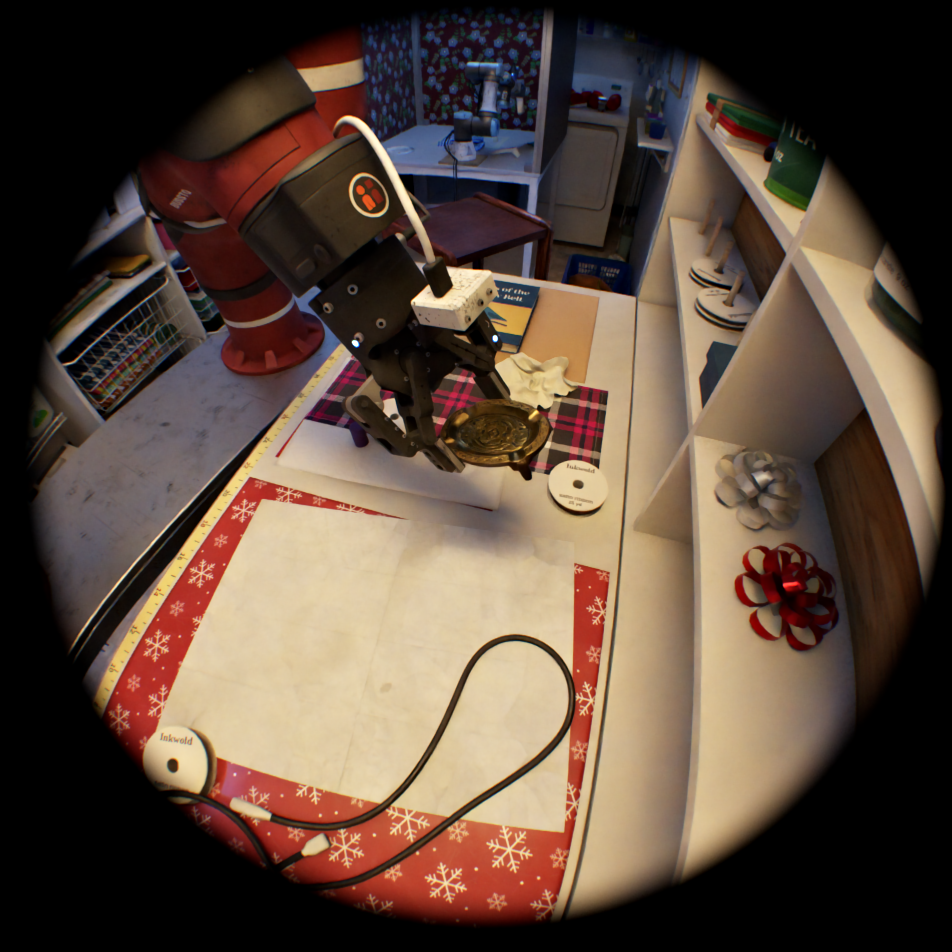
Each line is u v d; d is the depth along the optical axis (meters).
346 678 0.397
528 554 0.488
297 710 0.376
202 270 0.573
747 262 0.592
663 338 0.773
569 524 0.515
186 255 0.544
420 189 2.993
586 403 0.651
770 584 0.247
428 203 2.418
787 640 0.245
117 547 0.501
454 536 0.501
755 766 0.204
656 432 0.617
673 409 0.649
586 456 0.583
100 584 0.466
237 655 0.405
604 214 2.792
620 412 0.642
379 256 0.235
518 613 0.444
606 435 0.611
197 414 0.660
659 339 0.770
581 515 0.521
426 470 0.563
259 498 0.529
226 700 0.376
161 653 0.399
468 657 0.414
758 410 0.324
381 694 0.390
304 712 0.375
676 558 0.487
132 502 0.547
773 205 0.269
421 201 3.066
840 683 0.229
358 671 0.402
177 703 0.369
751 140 0.386
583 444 0.598
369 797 0.333
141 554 0.497
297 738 0.360
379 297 0.241
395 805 0.330
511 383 0.660
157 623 0.419
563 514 0.524
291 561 0.475
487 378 0.338
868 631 0.233
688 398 0.402
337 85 0.419
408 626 0.432
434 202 2.430
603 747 0.363
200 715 0.365
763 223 0.545
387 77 1.986
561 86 1.765
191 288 1.637
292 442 0.590
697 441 0.359
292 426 0.610
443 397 0.653
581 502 0.512
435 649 0.418
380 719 0.375
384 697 0.388
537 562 0.481
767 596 0.247
